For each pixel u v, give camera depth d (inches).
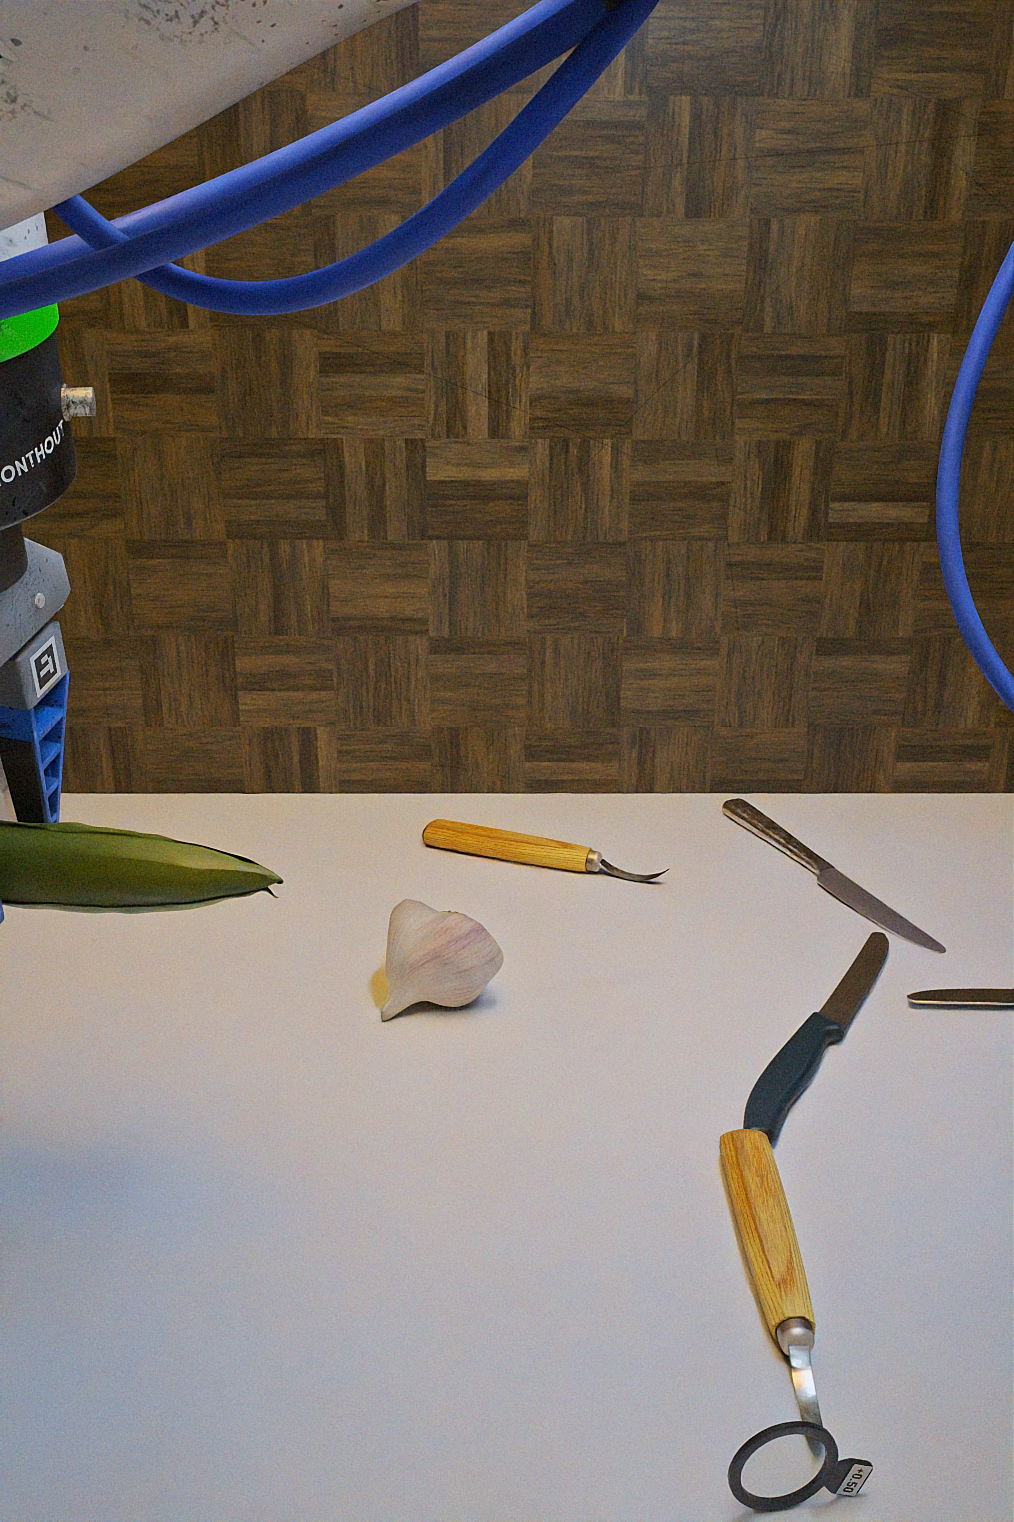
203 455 35.26
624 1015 28.59
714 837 36.57
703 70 32.00
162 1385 19.63
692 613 37.17
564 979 29.88
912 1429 19.03
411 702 38.03
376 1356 20.15
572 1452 18.64
